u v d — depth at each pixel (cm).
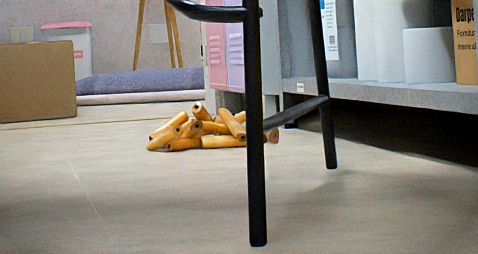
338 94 217.7
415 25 204.9
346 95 212.4
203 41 347.0
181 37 574.9
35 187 172.7
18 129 319.8
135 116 350.2
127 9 570.1
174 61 560.6
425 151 193.5
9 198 161.0
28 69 358.6
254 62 115.1
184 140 221.1
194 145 222.6
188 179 171.1
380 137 225.8
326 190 149.5
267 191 151.8
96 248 115.0
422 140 214.4
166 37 572.8
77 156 221.8
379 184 152.8
